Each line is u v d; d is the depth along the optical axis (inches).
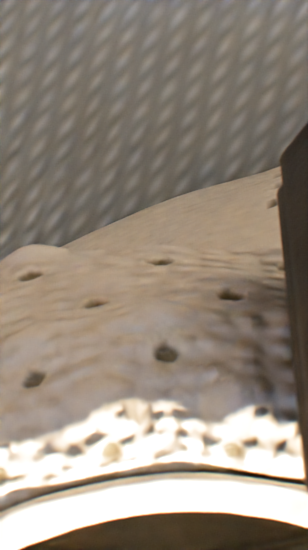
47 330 3.87
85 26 7.32
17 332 3.91
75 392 3.66
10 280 4.25
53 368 3.77
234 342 3.77
